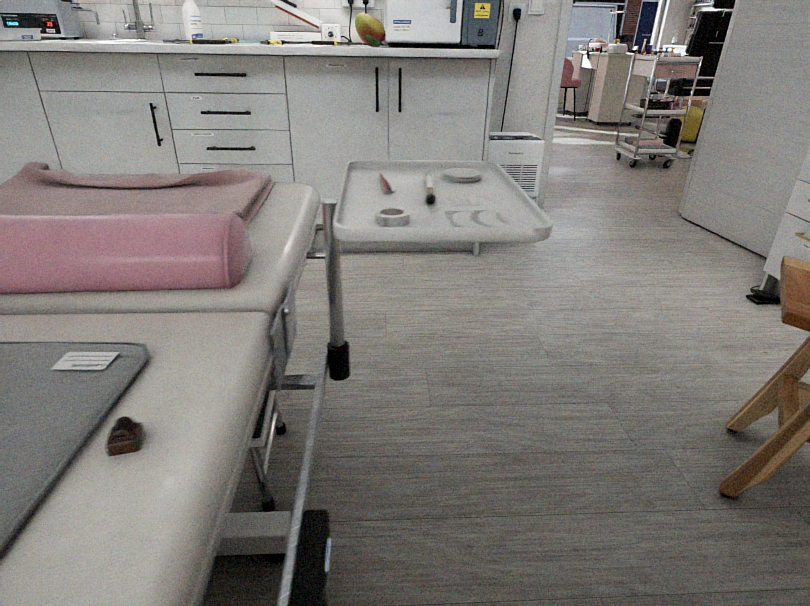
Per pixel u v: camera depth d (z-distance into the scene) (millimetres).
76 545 333
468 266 2364
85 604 300
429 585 996
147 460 400
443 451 1315
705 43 4082
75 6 2316
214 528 384
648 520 1138
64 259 638
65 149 2152
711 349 1767
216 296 655
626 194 3486
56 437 408
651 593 989
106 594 306
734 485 1169
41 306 640
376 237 532
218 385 487
